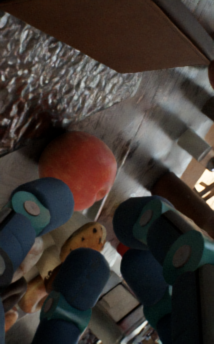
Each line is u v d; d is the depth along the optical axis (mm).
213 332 90
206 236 110
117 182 741
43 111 448
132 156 707
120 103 554
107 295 1121
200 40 381
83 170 460
